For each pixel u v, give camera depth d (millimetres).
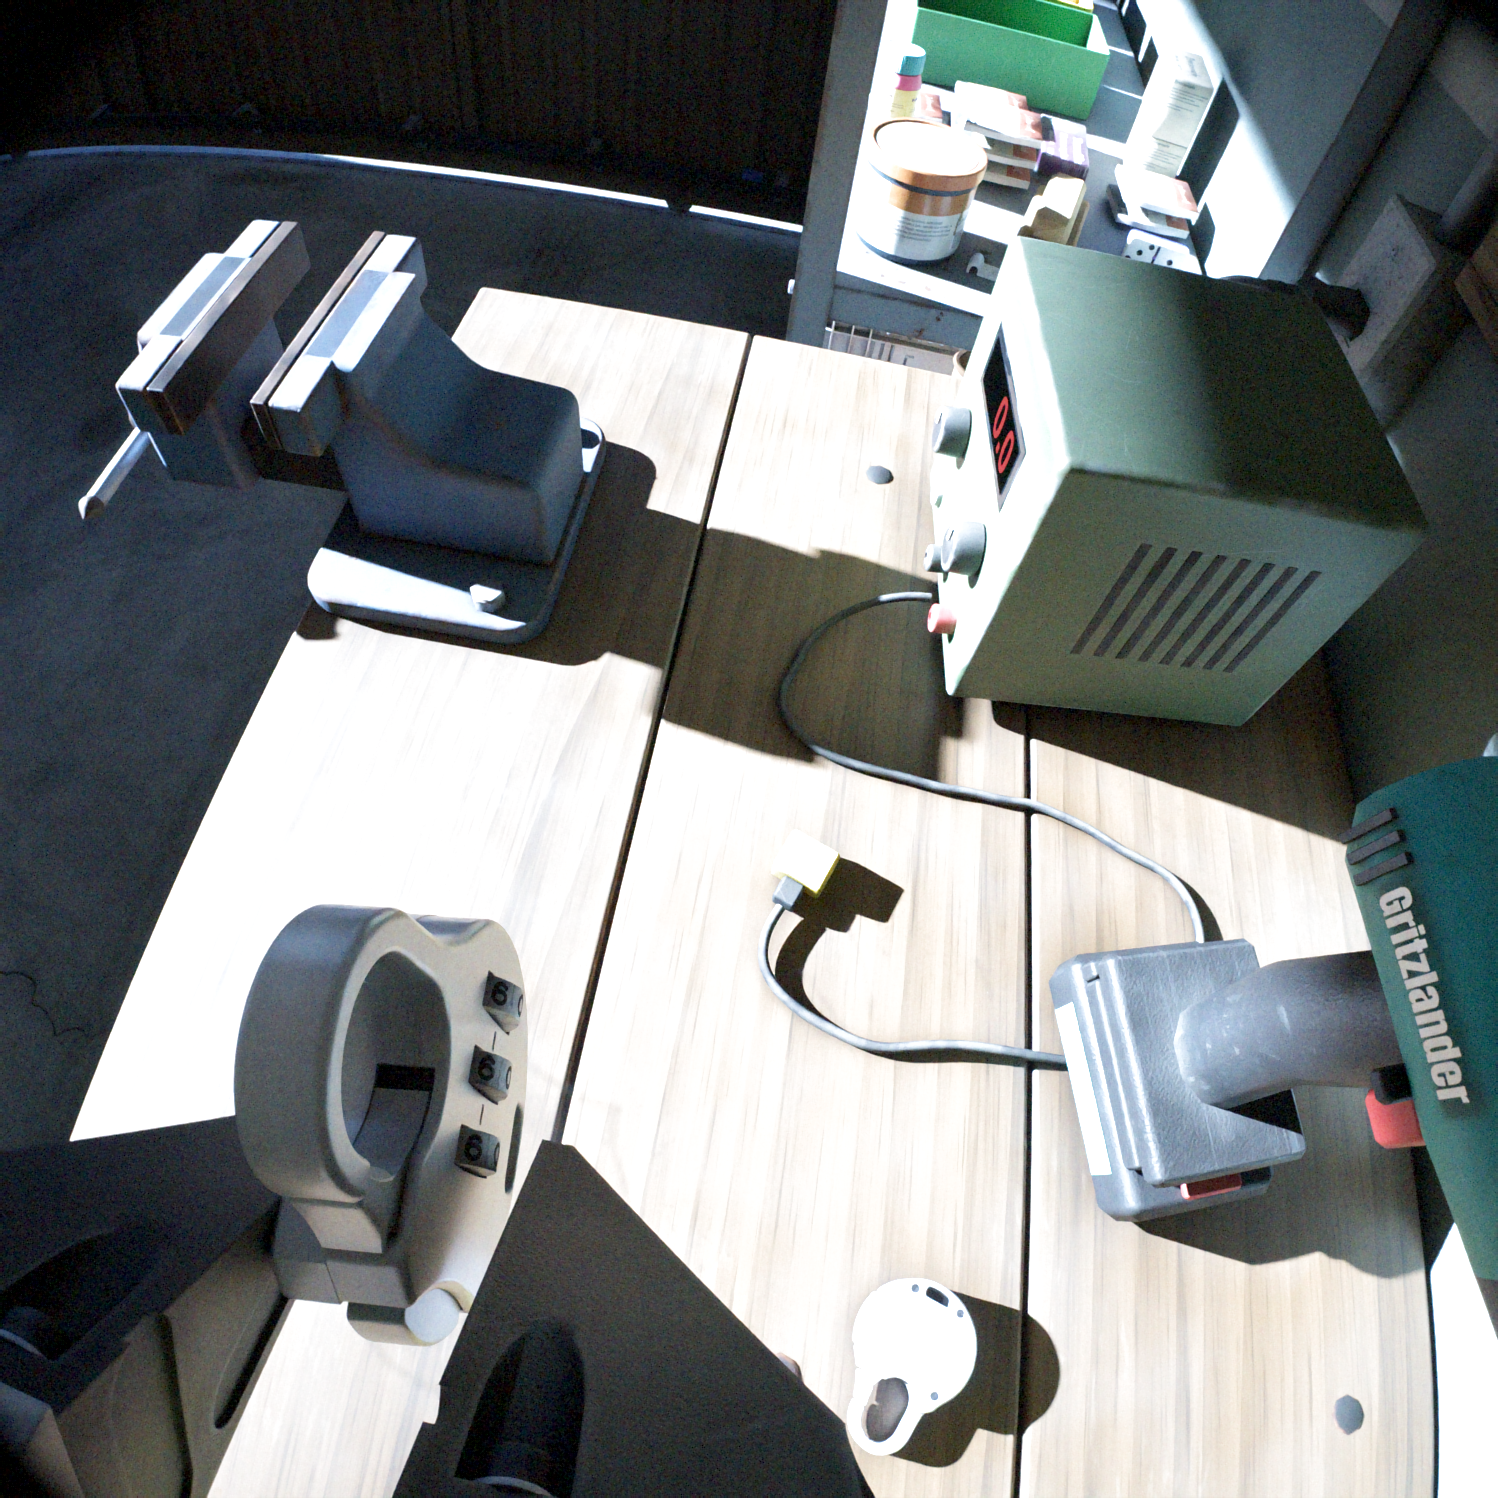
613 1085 369
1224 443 360
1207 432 362
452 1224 91
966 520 462
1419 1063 212
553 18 1875
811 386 600
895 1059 390
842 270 709
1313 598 396
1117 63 1056
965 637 446
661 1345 72
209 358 382
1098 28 920
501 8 1852
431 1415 302
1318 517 353
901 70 724
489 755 433
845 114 579
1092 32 943
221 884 384
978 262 728
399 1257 77
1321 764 504
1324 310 486
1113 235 808
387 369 406
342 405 391
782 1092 377
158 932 369
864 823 444
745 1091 375
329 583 452
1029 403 378
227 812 400
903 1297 330
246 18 1871
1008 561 391
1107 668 448
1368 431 384
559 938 395
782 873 415
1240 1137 331
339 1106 65
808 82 1947
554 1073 367
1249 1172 351
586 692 458
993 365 431
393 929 74
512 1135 118
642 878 414
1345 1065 256
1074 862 450
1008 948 423
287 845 397
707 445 558
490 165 2181
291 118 2026
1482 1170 192
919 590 524
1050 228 722
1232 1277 363
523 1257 81
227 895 382
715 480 553
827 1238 352
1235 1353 347
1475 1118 194
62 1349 51
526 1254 82
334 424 387
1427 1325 360
